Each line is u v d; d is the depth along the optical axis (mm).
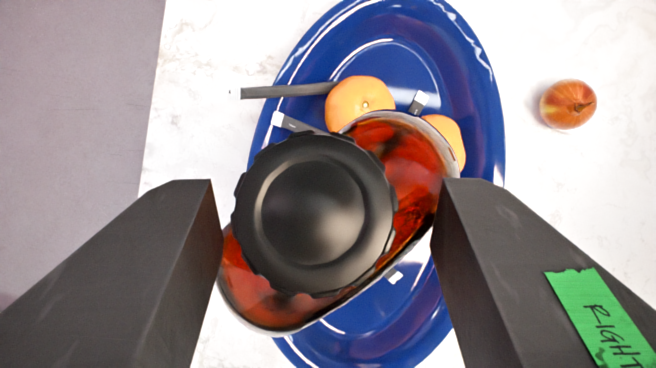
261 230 73
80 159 1143
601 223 367
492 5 364
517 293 73
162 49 371
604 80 364
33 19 1136
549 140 366
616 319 68
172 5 370
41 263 1153
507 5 364
